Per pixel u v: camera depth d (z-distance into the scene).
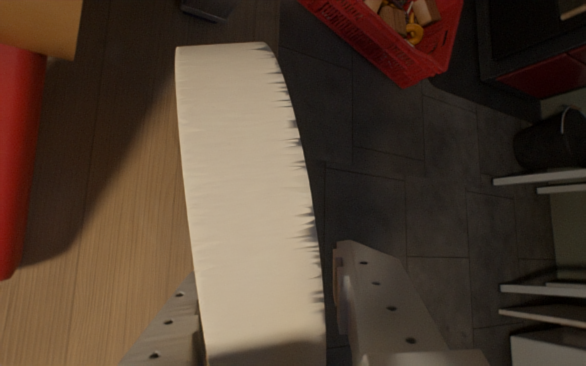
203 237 0.071
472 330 1.665
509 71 1.811
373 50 1.561
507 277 1.859
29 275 0.180
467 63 1.933
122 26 0.219
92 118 0.204
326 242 1.321
